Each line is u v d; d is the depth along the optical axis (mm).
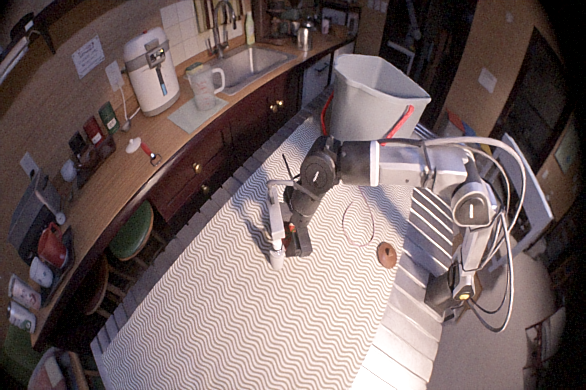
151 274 425
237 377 309
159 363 304
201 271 438
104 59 498
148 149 512
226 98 688
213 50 918
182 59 864
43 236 244
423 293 375
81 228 372
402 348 312
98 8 352
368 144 236
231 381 303
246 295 410
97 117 582
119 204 422
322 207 537
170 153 525
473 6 664
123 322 341
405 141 238
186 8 715
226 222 515
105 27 428
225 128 724
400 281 404
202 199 788
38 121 292
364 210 527
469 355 635
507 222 1176
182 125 594
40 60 207
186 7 712
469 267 218
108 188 457
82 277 319
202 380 299
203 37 901
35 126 282
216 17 806
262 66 1122
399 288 398
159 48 488
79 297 463
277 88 903
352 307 384
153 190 493
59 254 277
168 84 628
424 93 460
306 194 304
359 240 476
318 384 298
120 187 457
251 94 703
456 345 725
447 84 1424
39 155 336
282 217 362
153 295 393
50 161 402
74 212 403
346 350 332
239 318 380
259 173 610
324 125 704
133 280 891
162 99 633
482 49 836
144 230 680
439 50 1800
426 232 473
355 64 595
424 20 2771
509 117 1362
